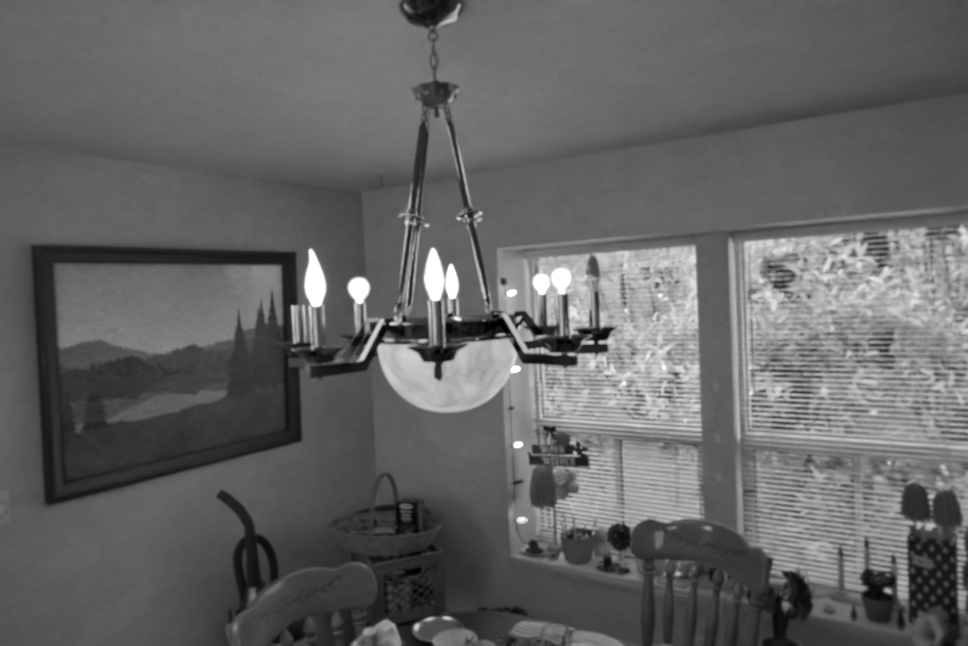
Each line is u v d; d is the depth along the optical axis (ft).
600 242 10.816
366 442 12.537
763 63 6.224
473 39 5.310
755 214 8.843
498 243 10.998
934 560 8.216
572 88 6.721
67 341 8.277
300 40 5.168
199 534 9.790
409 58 5.666
